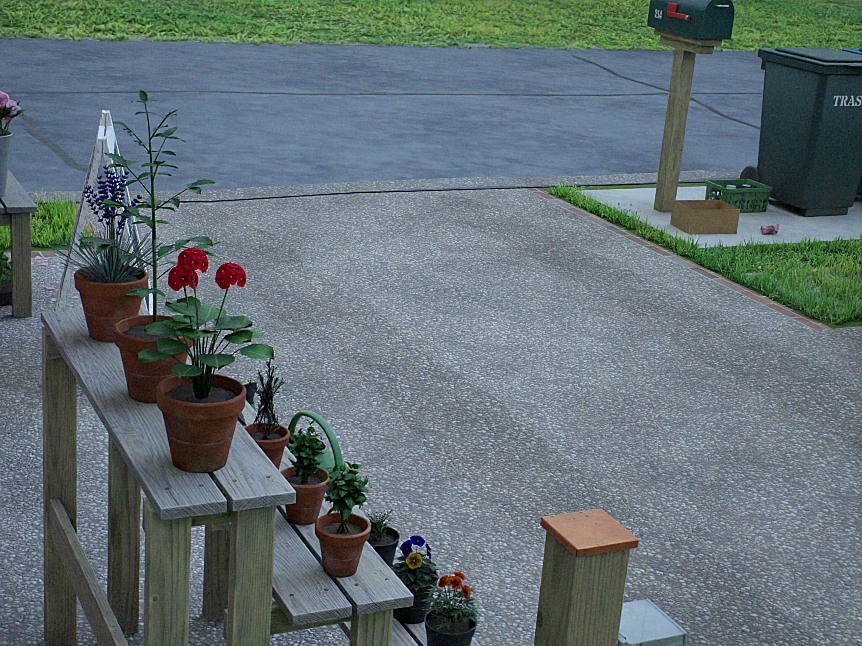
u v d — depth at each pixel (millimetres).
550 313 6184
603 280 6746
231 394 2456
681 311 6362
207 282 6229
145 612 2414
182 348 2330
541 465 4606
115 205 2545
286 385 5114
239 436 2595
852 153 8335
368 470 4465
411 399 5076
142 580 3702
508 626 3621
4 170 5502
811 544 4211
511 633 3589
